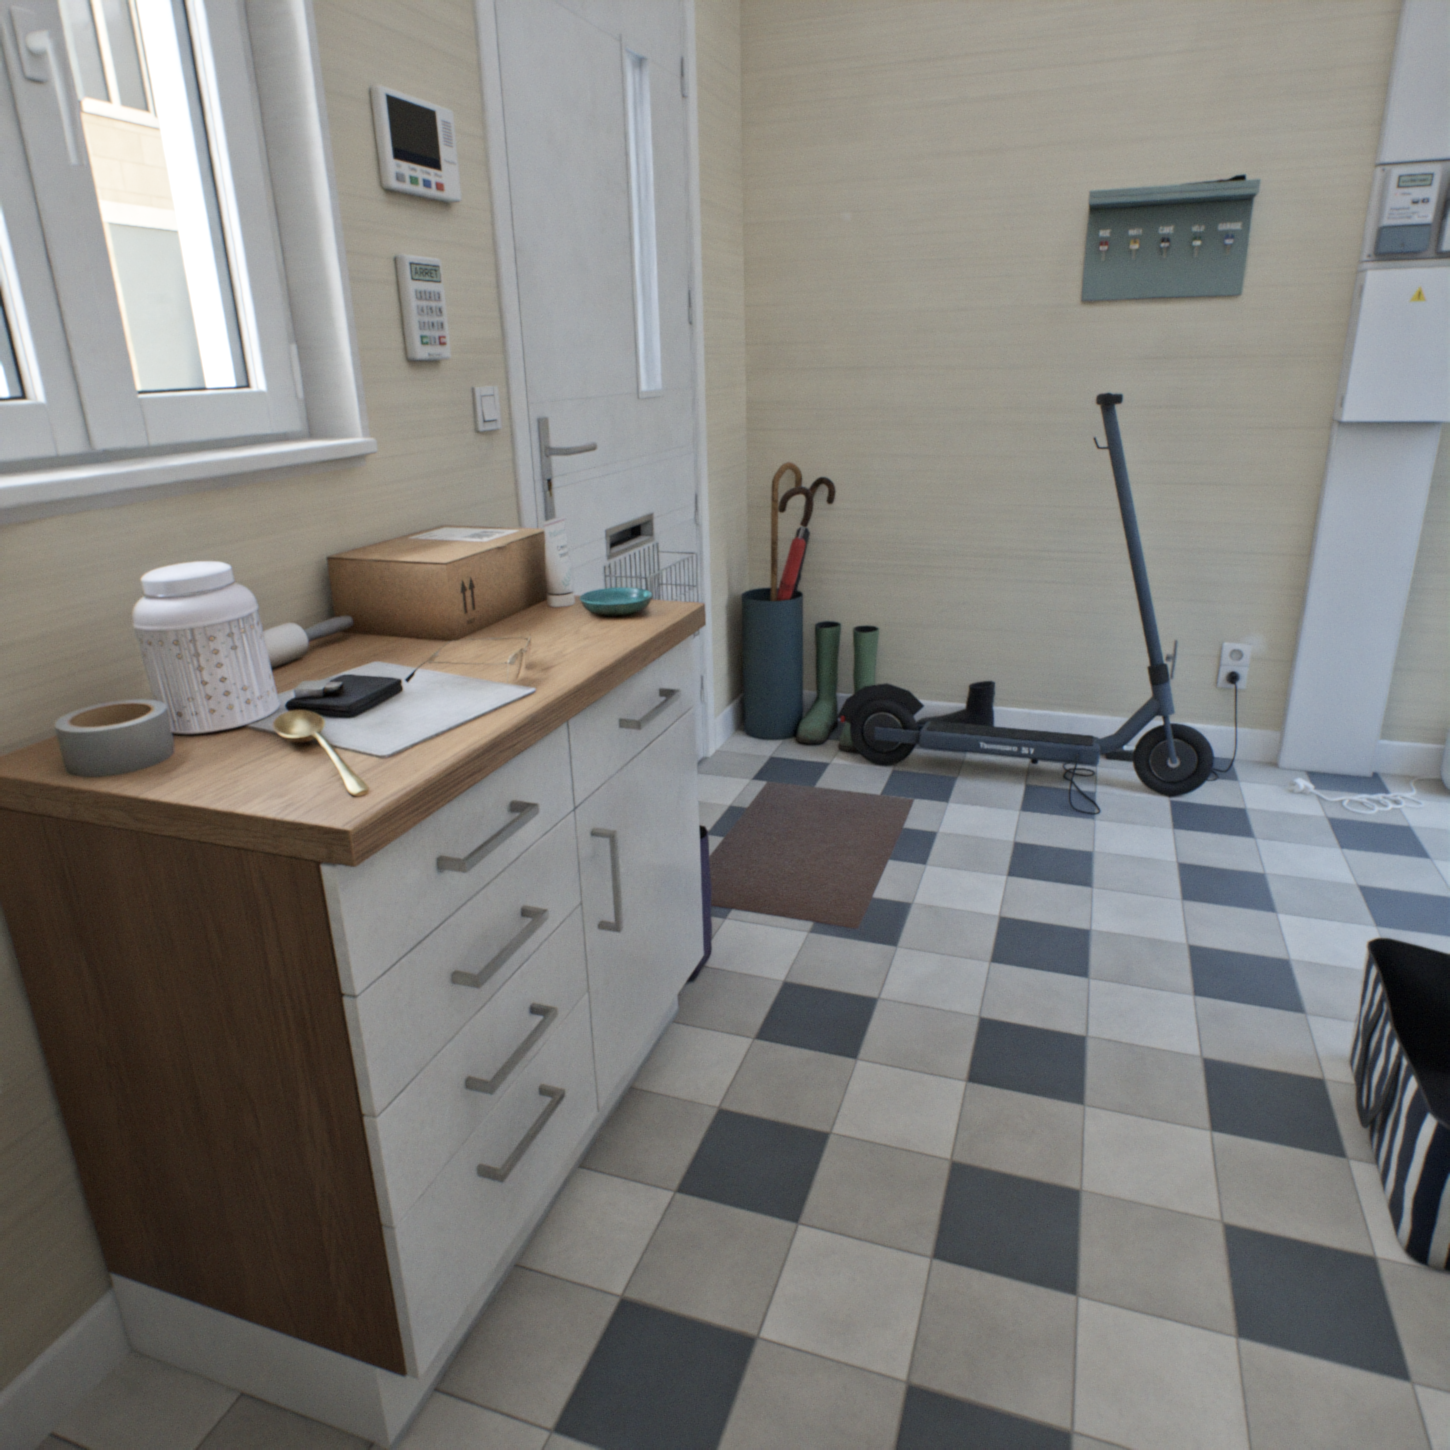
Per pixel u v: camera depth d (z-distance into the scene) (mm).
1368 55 2588
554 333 2195
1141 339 2956
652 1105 1796
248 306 1525
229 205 1482
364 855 954
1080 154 2861
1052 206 2924
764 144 3126
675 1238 1525
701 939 1962
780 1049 1933
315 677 1381
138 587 1289
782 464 3352
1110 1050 1909
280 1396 1282
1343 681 3007
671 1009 2014
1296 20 2613
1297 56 2636
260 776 1054
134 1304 1329
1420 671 2989
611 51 2319
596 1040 1545
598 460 2440
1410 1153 1446
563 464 2283
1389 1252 1474
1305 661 3024
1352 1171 1619
